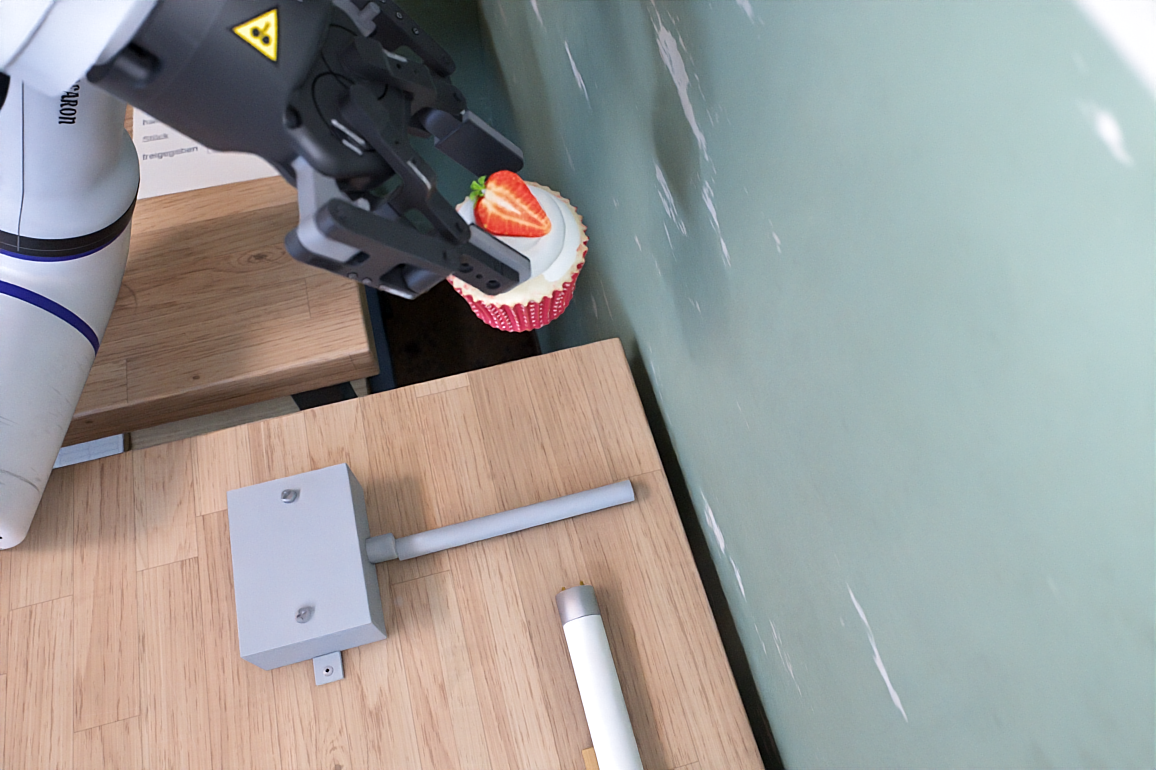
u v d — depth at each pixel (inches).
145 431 54.53
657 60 18.32
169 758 21.16
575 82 27.42
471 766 21.12
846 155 11.22
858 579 14.15
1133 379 7.25
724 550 22.59
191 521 24.00
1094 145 7.07
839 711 16.60
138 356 27.35
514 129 46.54
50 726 21.49
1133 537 7.68
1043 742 9.87
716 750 21.31
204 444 25.09
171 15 9.79
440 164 60.52
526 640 22.53
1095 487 8.02
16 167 19.00
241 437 25.20
